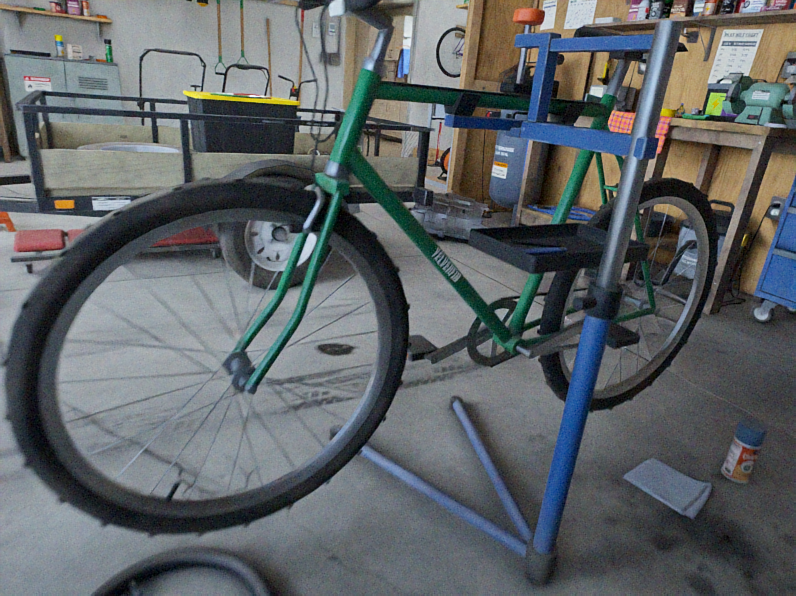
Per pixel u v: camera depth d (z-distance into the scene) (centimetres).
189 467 129.5
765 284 249.7
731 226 249.0
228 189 76.9
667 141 277.7
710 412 175.2
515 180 394.5
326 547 110.7
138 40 536.2
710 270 151.3
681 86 320.0
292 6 596.0
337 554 109.3
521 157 388.2
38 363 72.8
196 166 221.1
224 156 225.1
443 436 150.2
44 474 78.1
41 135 247.1
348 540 112.9
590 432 158.4
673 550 118.1
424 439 148.1
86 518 112.3
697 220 140.4
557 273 122.7
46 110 188.9
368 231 91.4
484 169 445.8
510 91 96.0
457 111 91.4
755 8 263.4
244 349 94.5
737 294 292.1
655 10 310.6
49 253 263.2
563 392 136.4
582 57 380.1
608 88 109.7
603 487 135.8
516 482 134.7
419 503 124.9
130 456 131.3
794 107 239.7
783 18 258.9
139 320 202.2
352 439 106.6
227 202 77.4
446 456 142.0
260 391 163.6
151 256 272.2
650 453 151.1
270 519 116.4
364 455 135.6
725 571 113.9
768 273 248.1
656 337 230.3
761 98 251.3
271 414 152.9
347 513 120.0
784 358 221.2
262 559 106.5
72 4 493.1
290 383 169.5
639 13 318.8
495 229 96.0
